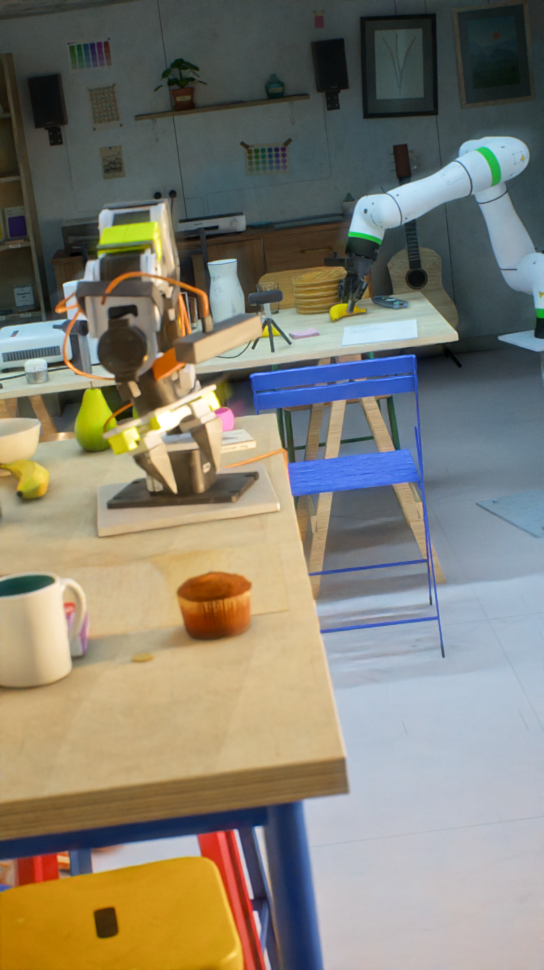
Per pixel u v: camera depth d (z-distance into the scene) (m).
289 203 8.495
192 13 8.275
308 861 1.598
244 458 2.646
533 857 3.483
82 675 1.804
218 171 8.447
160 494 2.396
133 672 1.794
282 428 6.300
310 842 3.669
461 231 8.558
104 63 8.309
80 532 2.349
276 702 1.665
